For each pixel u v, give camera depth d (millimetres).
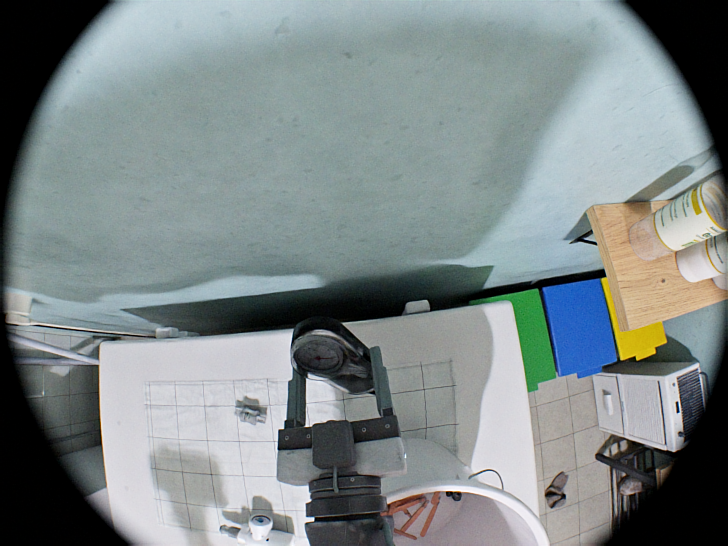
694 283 339
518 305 975
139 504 460
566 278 1153
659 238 306
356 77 159
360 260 522
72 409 1026
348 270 577
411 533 442
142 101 141
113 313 740
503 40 136
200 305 747
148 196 237
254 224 331
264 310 931
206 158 207
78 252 316
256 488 477
